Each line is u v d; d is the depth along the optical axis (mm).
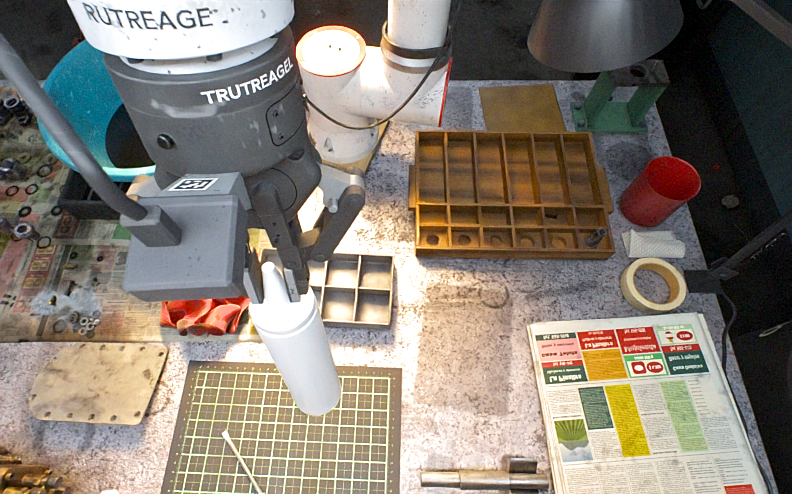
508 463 628
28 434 692
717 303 765
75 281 798
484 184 865
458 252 789
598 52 440
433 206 820
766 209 1771
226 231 151
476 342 743
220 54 152
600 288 780
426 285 787
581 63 452
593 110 893
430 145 906
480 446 676
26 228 797
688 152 1995
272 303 302
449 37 635
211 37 145
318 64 709
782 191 1699
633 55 436
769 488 643
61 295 787
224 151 177
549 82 986
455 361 730
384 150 912
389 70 691
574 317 759
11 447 685
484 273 795
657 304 741
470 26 2357
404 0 601
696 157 1983
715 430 647
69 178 824
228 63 160
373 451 673
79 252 822
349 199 232
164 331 757
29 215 857
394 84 704
